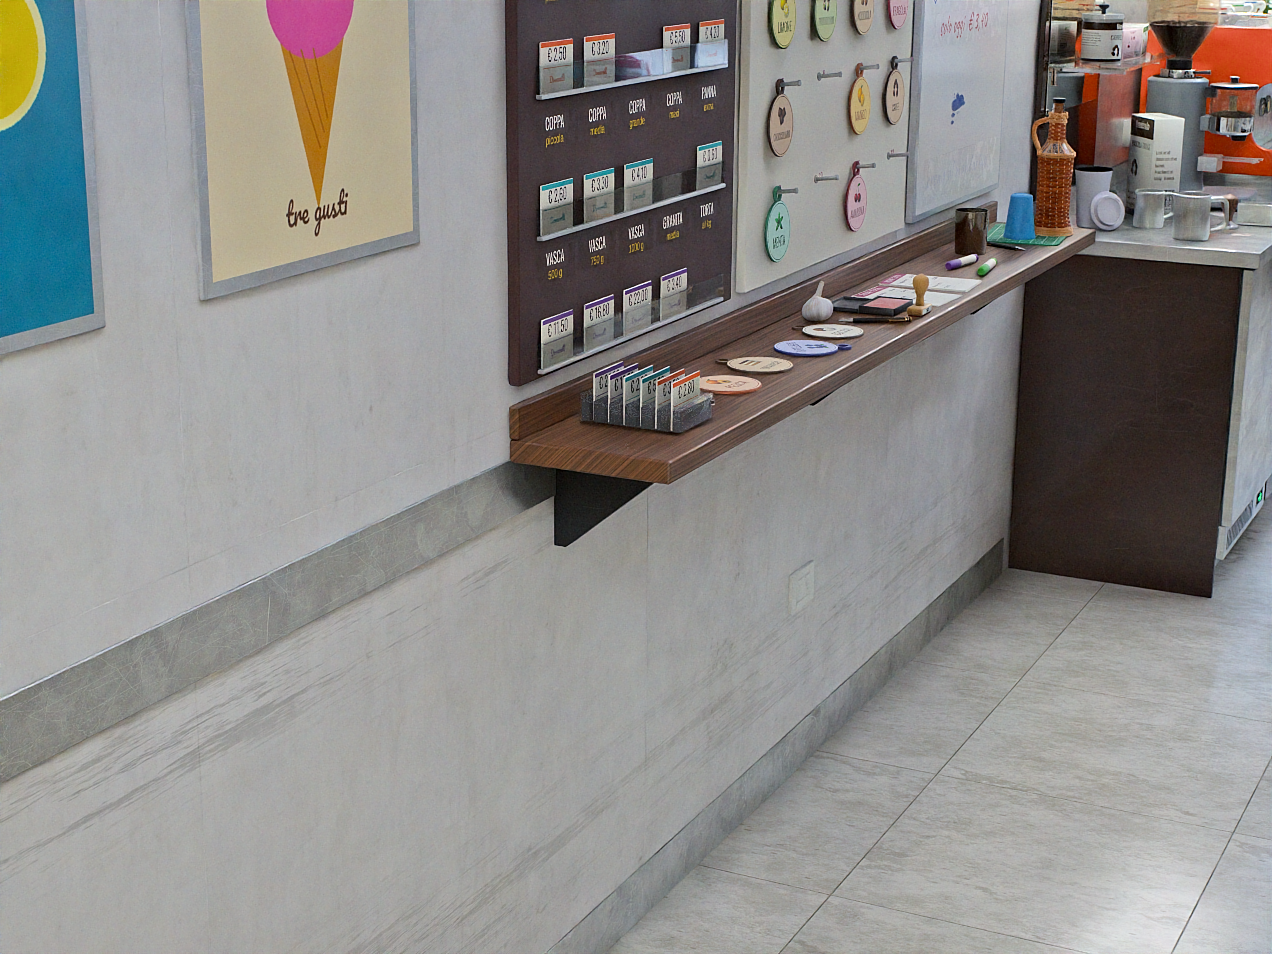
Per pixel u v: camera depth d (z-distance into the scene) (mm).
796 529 4140
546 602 3208
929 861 3909
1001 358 5299
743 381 3368
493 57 2857
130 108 2202
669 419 3061
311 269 2523
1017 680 4805
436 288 2801
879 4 4115
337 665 2701
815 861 3905
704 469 3690
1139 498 5388
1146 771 4315
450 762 3002
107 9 2151
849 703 4558
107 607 2273
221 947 2548
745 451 3850
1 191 2037
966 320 4986
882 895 3776
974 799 4176
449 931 3064
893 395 4571
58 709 2213
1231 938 3630
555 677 3269
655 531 3537
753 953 3567
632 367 3155
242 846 2561
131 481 2282
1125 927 3666
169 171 2272
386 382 2719
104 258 2196
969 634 5098
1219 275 5159
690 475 3638
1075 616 5233
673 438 3039
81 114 2125
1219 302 5175
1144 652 4987
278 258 2460
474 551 2986
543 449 3004
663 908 3722
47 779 2220
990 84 4842
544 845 3310
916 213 4484
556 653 3261
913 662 4911
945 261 4493
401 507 2792
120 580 2287
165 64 2244
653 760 3653
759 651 4044
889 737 4477
